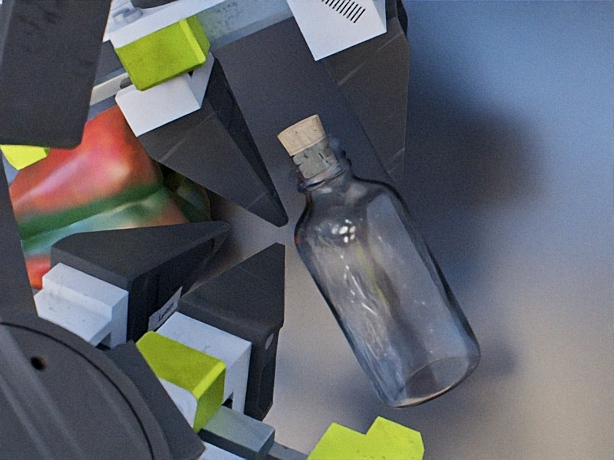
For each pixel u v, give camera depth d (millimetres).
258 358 306
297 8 342
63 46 192
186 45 332
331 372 529
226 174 384
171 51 332
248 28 357
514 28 544
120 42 328
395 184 537
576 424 524
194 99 352
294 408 527
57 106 195
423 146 539
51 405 184
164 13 325
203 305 305
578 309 529
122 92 349
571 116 539
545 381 526
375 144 392
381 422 293
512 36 543
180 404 271
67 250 308
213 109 366
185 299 305
